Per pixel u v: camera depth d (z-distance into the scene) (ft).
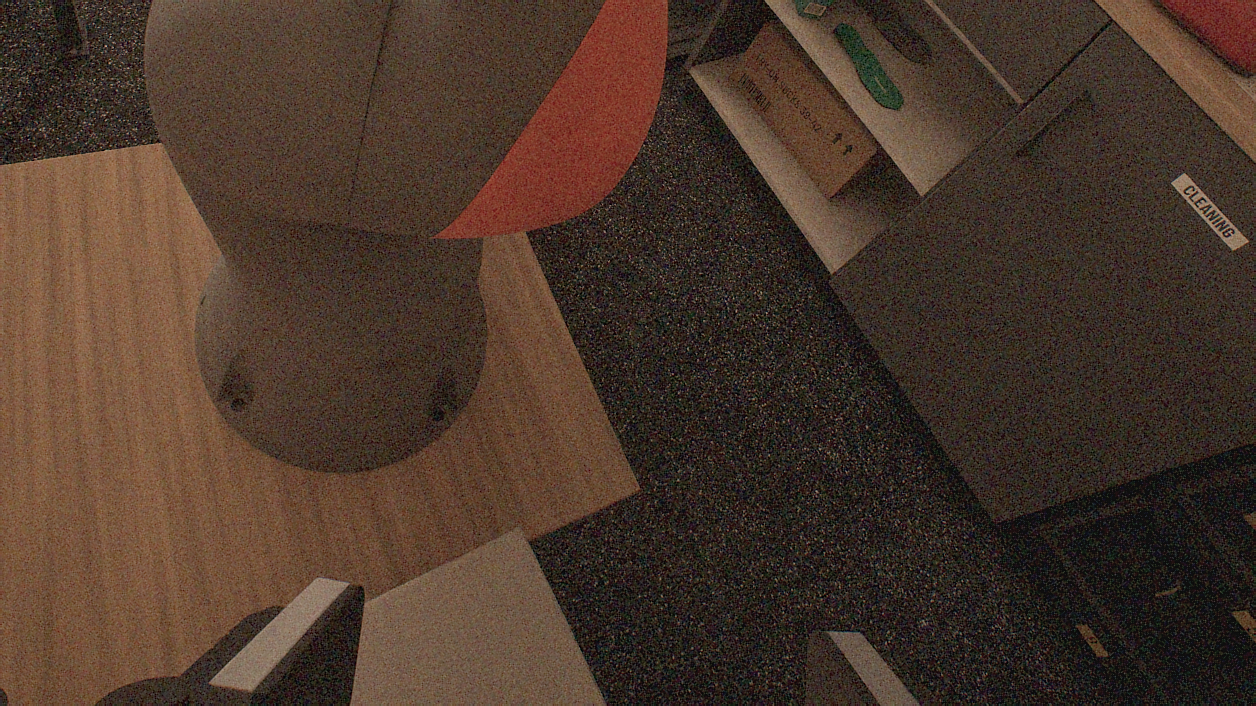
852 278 4.441
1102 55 3.035
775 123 5.313
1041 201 3.356
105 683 1.255
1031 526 3.917
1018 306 3.506
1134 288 2.998
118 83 4.409
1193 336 2.794
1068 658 3.575
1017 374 3.537
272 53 0.889
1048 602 3.769
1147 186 2.919
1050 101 3.268
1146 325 2.962
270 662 0.232
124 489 1.493
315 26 0.892
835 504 3.906
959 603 3.649
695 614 3.307
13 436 1.484
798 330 4.693
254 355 1.504
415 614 1.250
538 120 0.943
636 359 4.245
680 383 4.212
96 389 1.617
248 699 0.212
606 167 1.082
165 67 0.950
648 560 3.445
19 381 1.565
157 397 1.656
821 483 3.980
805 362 4.536
